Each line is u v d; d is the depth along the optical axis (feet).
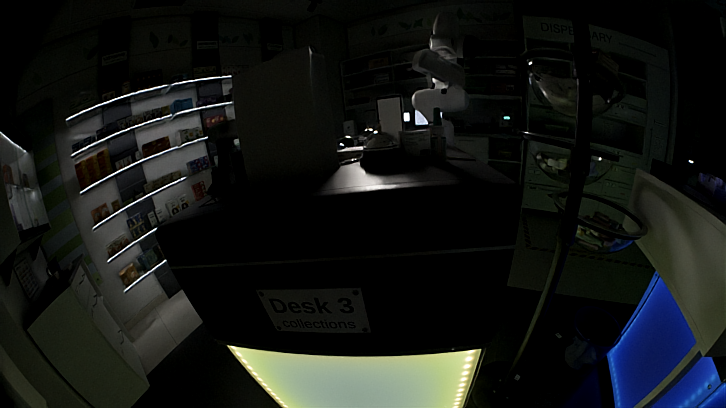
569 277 5.054
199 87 4.993
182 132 4.752
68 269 1.459
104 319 2.175
